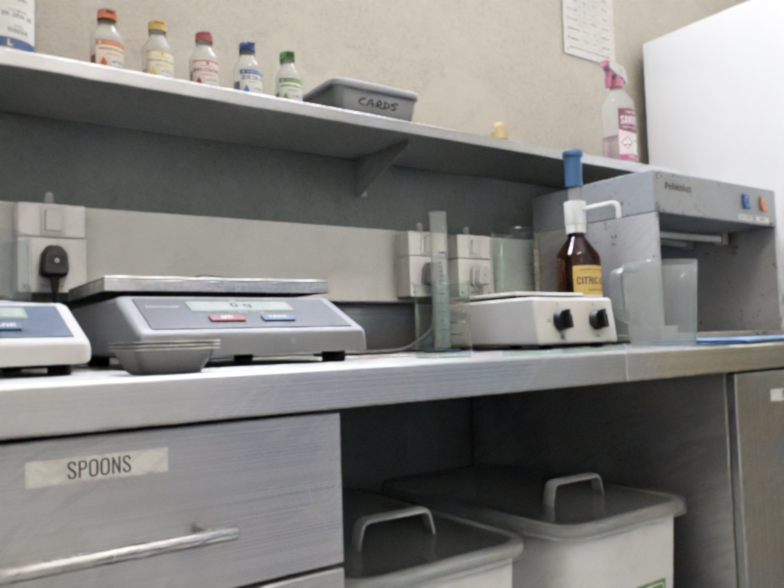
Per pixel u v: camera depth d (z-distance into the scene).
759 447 1.165
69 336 0.713
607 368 0.944
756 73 1.807
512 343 1.239
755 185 1.807
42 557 0.564
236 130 1.280
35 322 0.725
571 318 1.204
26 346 0.682
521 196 1.819
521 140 1.832
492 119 1.779
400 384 0.754
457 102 1.717
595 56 2.011
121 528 0.599
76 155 1.219
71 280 1.075
